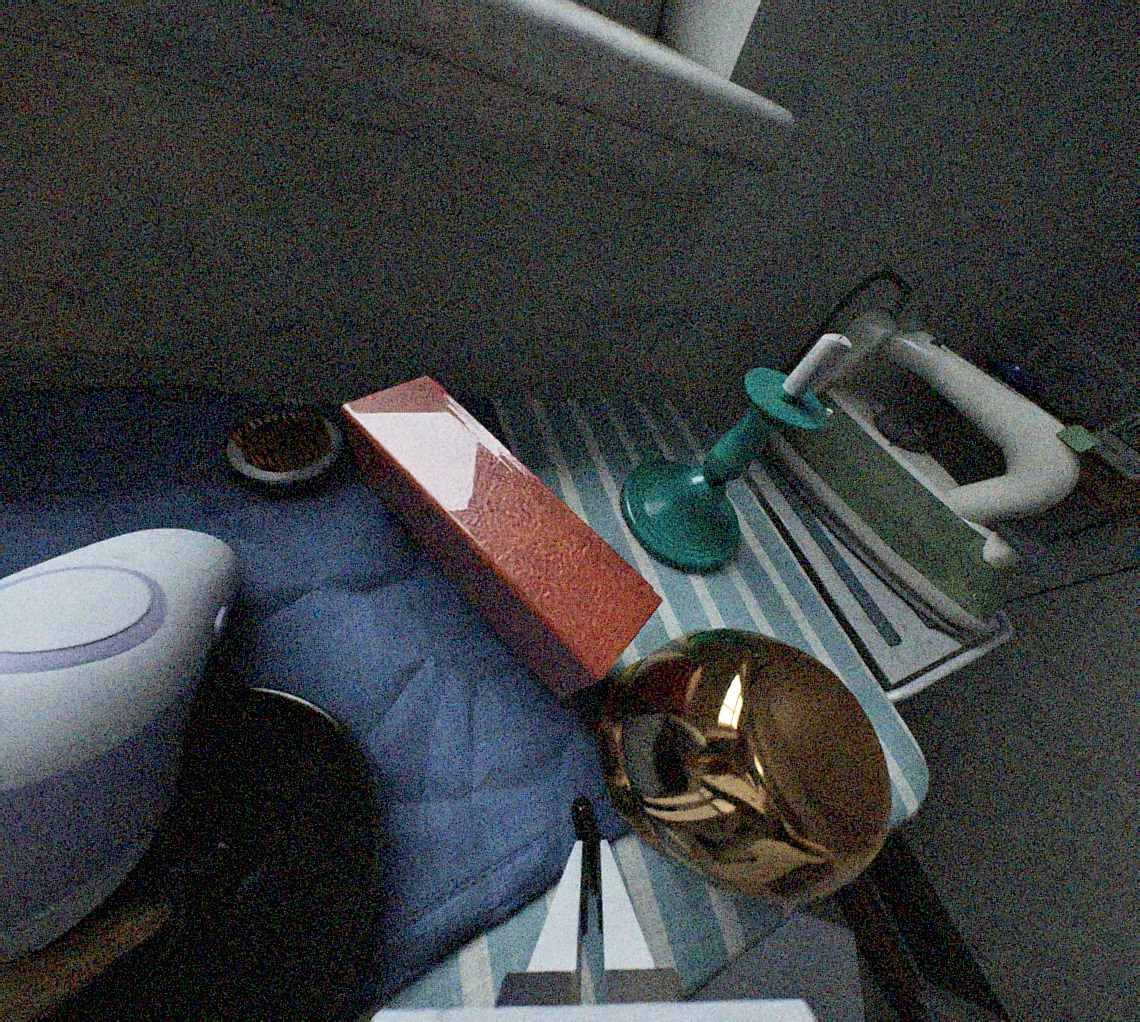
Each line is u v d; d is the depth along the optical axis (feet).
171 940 0.325
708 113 0.656
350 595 0.634
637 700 0.497
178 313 0.769
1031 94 0.928
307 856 0.435
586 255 0.925
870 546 1.106
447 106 0.604
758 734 0.380
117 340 0.776
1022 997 2.354
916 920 2.864
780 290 1.211
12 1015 0.239
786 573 0.955
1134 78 0.975
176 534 0.468
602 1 0.817
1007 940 2.387
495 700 0.606
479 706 0.595
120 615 0.289
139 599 0.311
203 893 0.360
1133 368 1.723
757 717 0.390
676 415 1.211
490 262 0.870
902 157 0.962
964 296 1.540
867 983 2.832
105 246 0.655
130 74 0.521
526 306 0.989
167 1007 0.357
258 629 0.571
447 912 0.462
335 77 0.546
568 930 0.351
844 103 0.819
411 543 0.715
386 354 0.982
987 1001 2.518
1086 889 2.052
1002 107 0.933
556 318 1.047
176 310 0.764
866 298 1.368
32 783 0.225
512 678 0.631
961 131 0.952
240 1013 0.367
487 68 0.537
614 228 0.891
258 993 0.376
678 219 0.920
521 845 0.516
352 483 0.750
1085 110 1.008
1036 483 0.838
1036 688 2.132
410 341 0.972
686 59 0.733
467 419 0.578
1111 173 1.224
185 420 0.727
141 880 0.337
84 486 0.615
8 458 0.607
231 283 0.754
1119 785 1.906
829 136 0.866
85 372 0.807
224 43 0.494
